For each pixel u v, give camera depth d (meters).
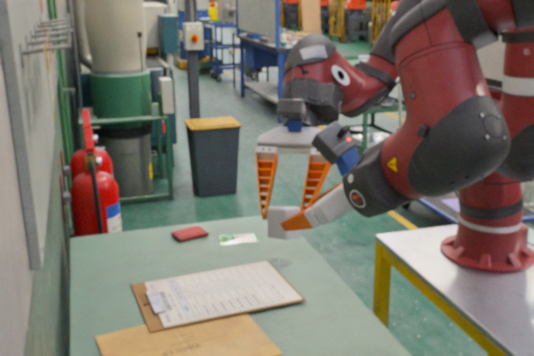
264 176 1.054
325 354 1.148
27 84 0.874
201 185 4.700
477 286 1.327
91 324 1.258
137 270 1.487
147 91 4.552
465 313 1.229
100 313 1.299
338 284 1.407
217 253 1.573
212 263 1.518
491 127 0.618
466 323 1.232
